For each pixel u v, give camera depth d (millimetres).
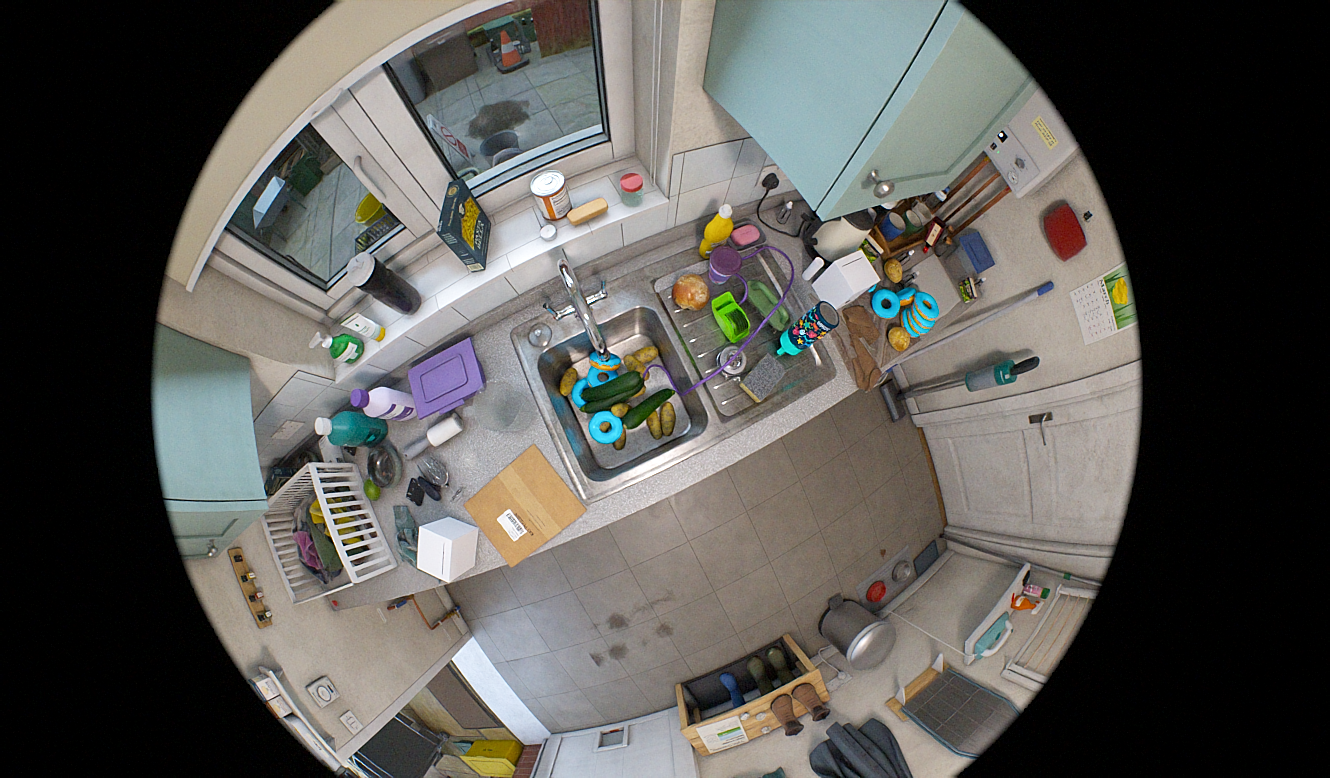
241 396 354
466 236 650
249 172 163
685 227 949
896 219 958
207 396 240
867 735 730
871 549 1725
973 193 803
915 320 890
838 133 300
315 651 556
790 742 986
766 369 908
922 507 1757
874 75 193
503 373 944
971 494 1453
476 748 1326
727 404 940
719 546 1742
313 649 553
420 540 718
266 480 688
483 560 865
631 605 1689
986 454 1282
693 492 1785
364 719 514
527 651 1626
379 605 1096
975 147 286
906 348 963
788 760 856
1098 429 434
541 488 895
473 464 906
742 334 948
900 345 915
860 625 1333
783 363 957
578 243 822
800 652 1410
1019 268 738
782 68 296
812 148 357
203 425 216
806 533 1749
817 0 160
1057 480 726
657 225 901
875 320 975
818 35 207
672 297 960
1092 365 440
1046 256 563
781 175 857
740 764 961
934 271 1009
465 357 843
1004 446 1128
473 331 936
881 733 684
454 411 927
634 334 1162
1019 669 357
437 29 208
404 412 850
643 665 1625
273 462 795
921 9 71
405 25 170
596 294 911
